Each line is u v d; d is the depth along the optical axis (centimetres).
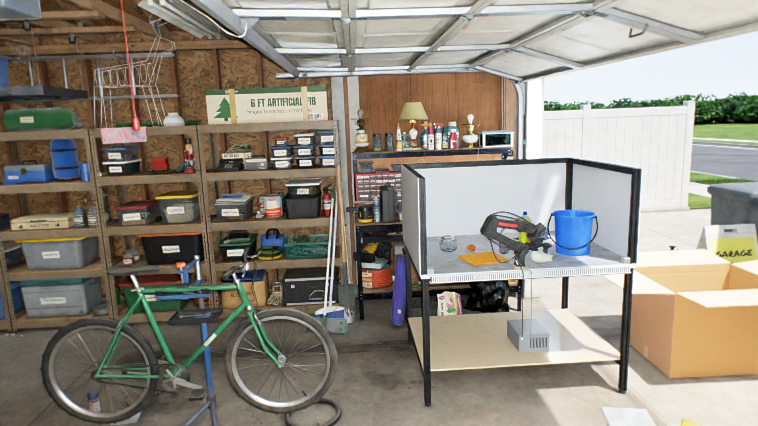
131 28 392.6
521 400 324.8
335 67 456.6
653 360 363.8
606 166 336.4
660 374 350.2
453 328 382.8
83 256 465.1
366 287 467.6
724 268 394.0
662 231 757.4
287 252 482.5
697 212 884.7
